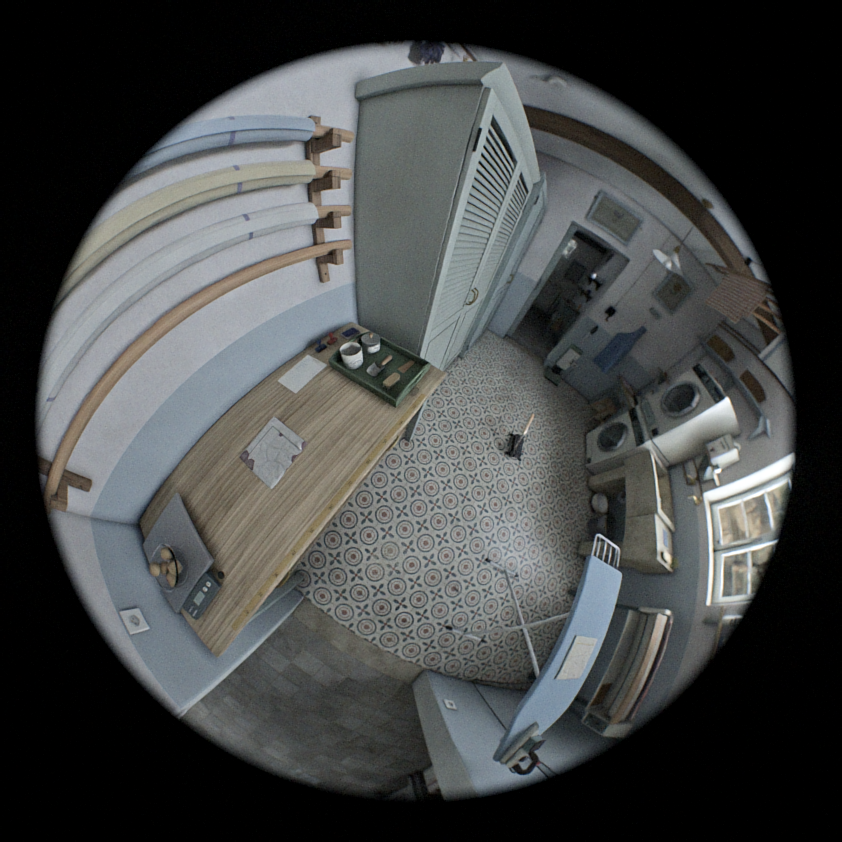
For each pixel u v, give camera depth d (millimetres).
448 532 1259
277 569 376
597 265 2276
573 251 2456
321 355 808
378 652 727
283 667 490
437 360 1406
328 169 241
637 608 457
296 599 770
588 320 1735
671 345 1036
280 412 629
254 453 528
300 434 603
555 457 1766
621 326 1457
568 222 1059
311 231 442
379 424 678
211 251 197
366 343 780
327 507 505
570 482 1635
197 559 274
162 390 293
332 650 676
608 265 1779
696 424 563
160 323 182
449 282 702
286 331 663
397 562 1100
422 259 562
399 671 654
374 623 846
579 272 2706
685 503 595
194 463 445
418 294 694
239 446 529
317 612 813
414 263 590
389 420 694
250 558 367
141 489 258
